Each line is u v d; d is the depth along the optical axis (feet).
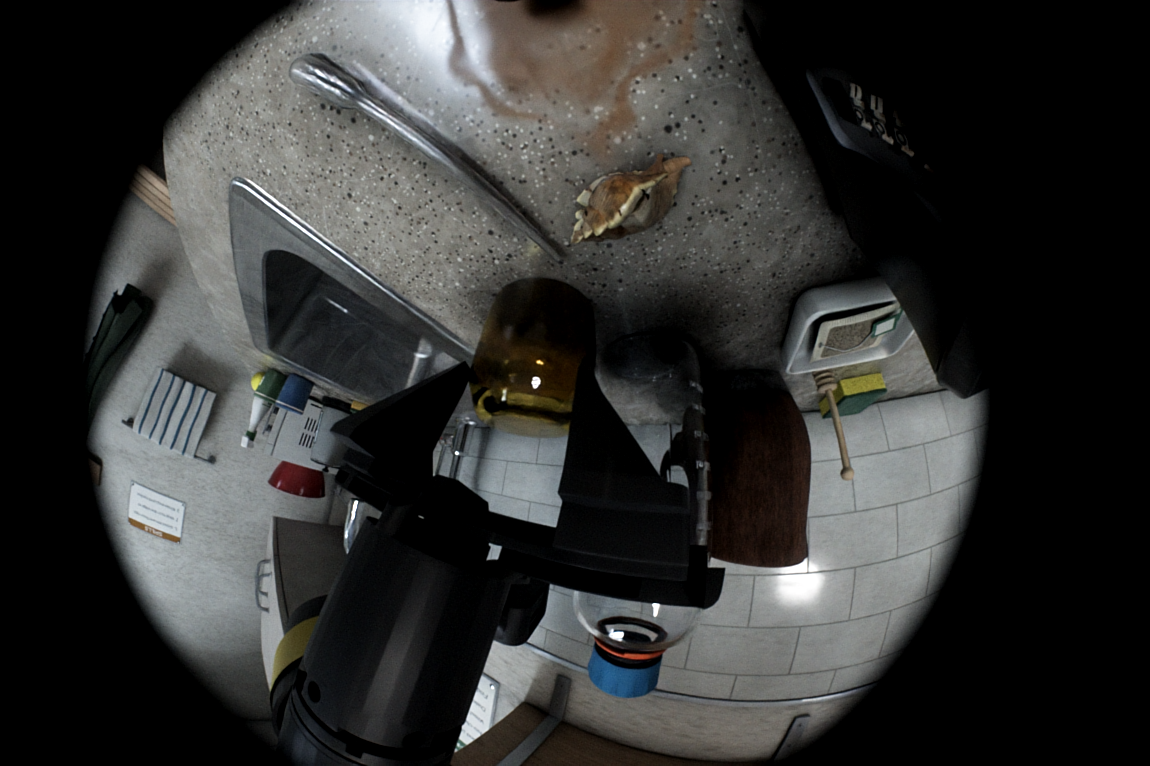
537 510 1.340
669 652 0.639
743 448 0.499
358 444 0.283
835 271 0.240
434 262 0.438
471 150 0.239
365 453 0.315
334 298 1.400
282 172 0.217
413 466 0.374
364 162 0.240
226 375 2.135
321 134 0.182
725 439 0.547
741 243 0.283
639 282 0.417
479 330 0.652
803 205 0.185
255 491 2.298
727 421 0.560
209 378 1.890
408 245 0.399
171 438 1.197
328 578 1.436
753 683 0.363
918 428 0.332
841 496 0.530
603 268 0.405
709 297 0.404
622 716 0.541
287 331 1.150
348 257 0.421
